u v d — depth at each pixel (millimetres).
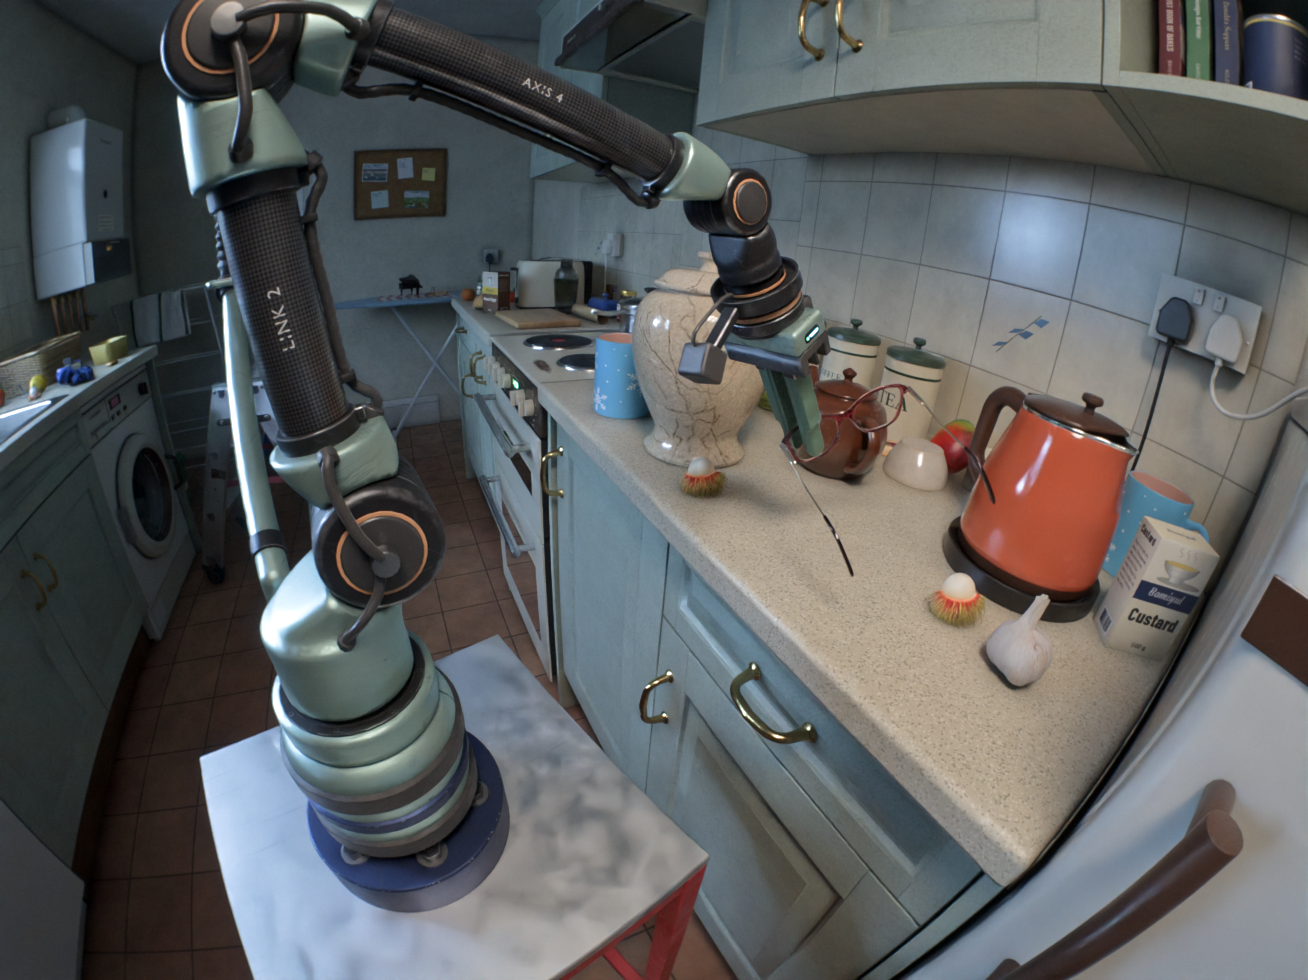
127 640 1072
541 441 1081
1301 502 119
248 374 416
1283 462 262
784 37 642
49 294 1063
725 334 358
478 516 2301
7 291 834
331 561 237
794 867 522
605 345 791
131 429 1273
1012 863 244
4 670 505
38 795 500
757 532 558
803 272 1137
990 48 392
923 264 859
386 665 281
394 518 249
